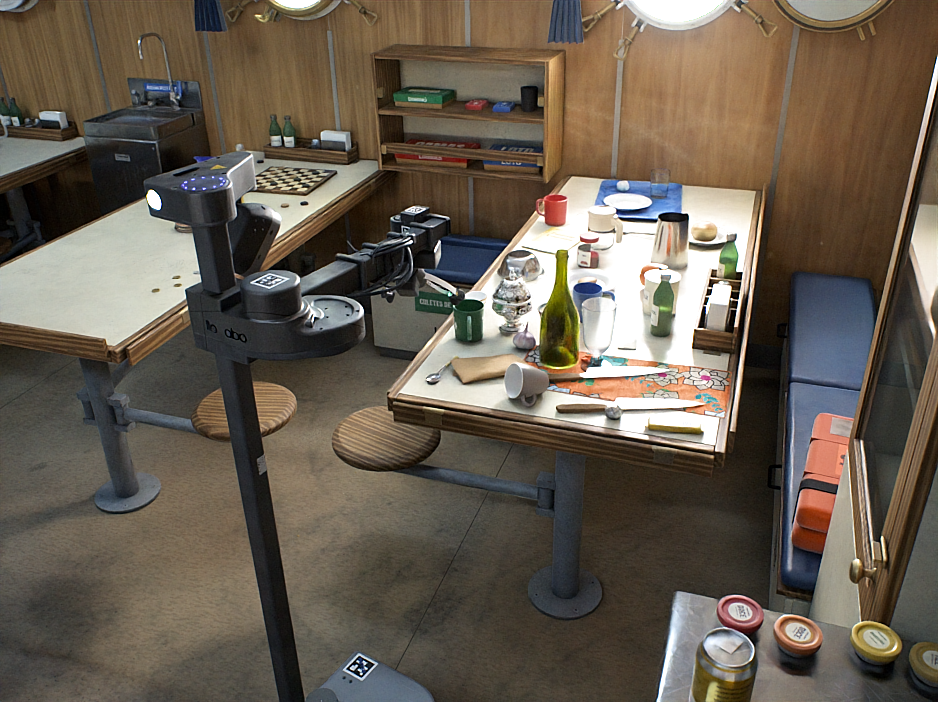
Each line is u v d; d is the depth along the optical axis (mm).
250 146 3859
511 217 3603
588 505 2767
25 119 4104
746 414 3225
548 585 2435
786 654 1083
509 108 3226
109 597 2442
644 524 2679
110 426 2695
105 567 2552
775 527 2453
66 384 3520
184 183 1187
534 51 3195
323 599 2420
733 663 924
